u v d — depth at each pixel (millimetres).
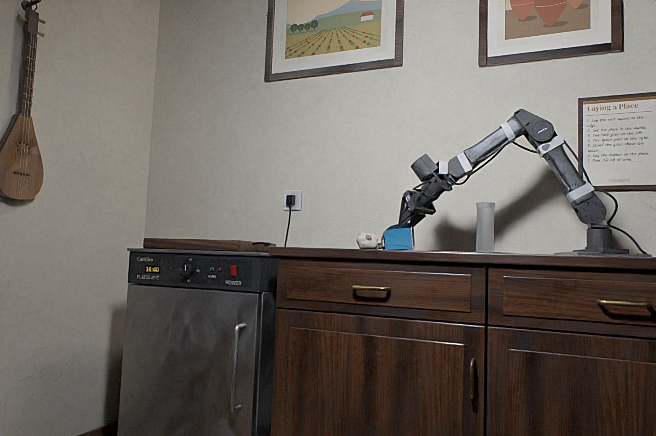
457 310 1327
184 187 2329
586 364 1198
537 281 1258
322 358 1464
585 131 1674
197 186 2300
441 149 1873
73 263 2031
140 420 1745
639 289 1171
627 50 1660
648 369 1149
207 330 1670
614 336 1193
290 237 2089
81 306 2068
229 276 1655
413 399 1351
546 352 1237
